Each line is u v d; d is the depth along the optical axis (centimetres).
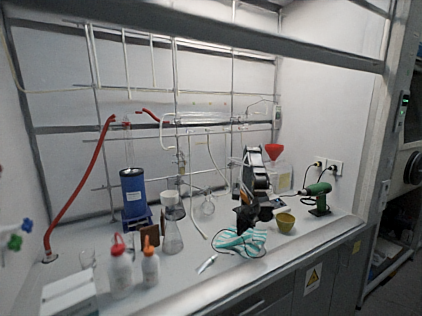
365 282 147.0
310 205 128.0
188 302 60.7
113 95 103.5
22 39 83.2
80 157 102.0
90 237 96.4
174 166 128.4
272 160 144.2
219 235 97.6
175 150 126.5
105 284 70.2
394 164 122.7
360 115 107.3
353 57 76.6
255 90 147.5
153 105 114.3
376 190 103.1
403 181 136.6
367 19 99.4
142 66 107.3
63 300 55.2
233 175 154.0
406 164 132.2
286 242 89.5
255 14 134.4
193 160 134.3
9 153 73.0
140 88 104.1
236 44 54.9
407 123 193.8
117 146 109.5
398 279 181.2
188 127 133.3
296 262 80.1
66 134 97.2
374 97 100.9
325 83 122.1
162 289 68.1
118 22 40.8
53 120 93.6
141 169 103.4
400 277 183.4
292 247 85.1
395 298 162.9
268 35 54.8
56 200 100.8
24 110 91.5
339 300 117.0
